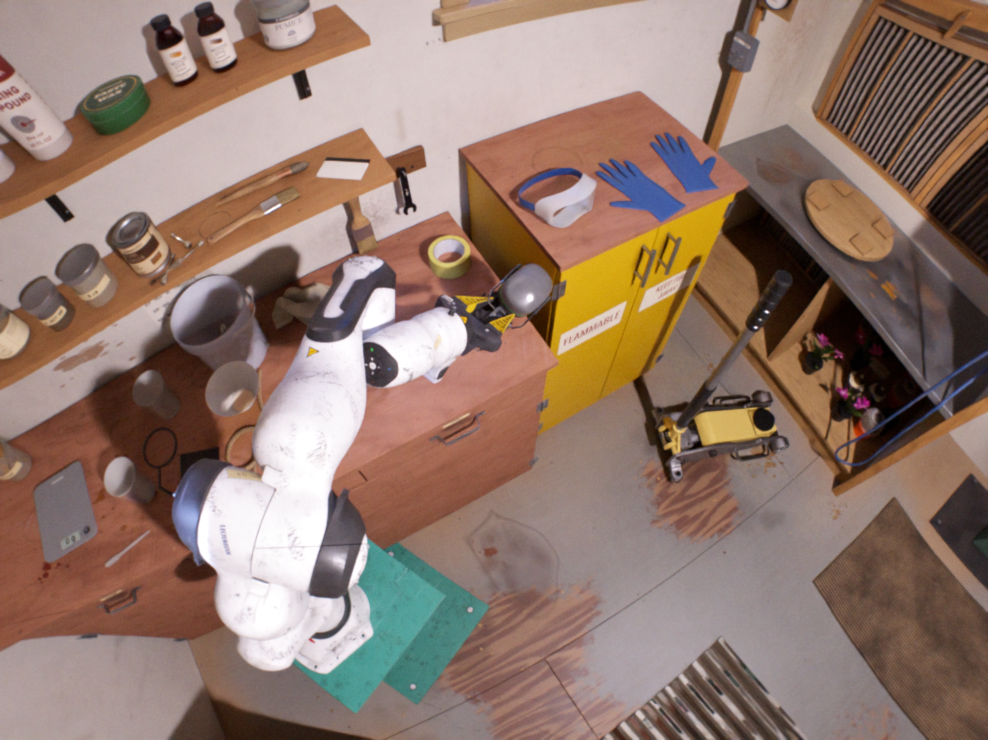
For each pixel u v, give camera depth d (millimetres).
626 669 1653
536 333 1263
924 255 1561
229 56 699
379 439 1139
